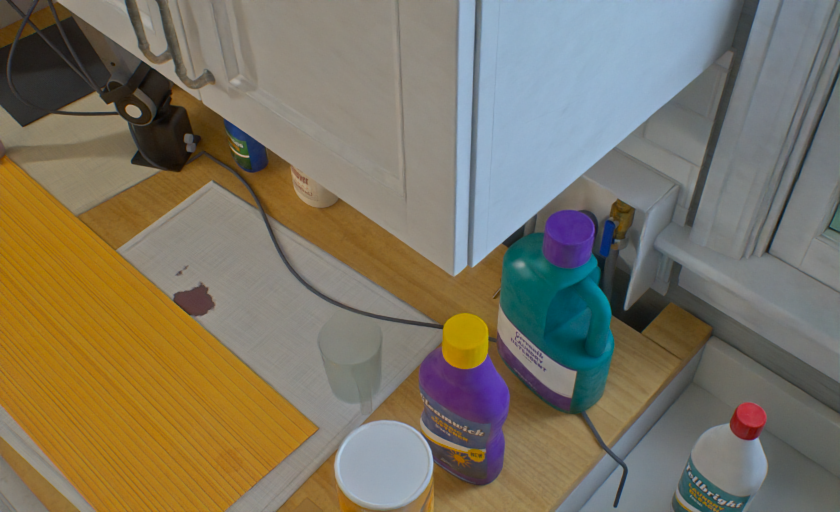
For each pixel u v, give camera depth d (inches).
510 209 32.17
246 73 34.68
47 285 54.01
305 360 50.41
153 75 57.82
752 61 39.34
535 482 45.46
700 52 38.12
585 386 45.89
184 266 55.01
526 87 28.46
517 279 44.21
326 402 48.61
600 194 51.60
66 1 42.36
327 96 31.49
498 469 44.87
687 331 51.50
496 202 31.05
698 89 42.92
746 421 41.15
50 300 53.26
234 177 60.09
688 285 50.80
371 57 28.32
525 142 30.36
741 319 49.42
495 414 40.51
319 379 49.58
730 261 47.22
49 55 68.76
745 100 40.75
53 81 66.69
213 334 51.64
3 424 47.90
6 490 47.25
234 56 34.45
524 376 48.50
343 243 56.14
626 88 34.30
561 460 46.25
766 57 38.96
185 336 51.46
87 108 64.86
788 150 41.77
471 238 31.19
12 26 71.57
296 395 48.92
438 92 26.38
